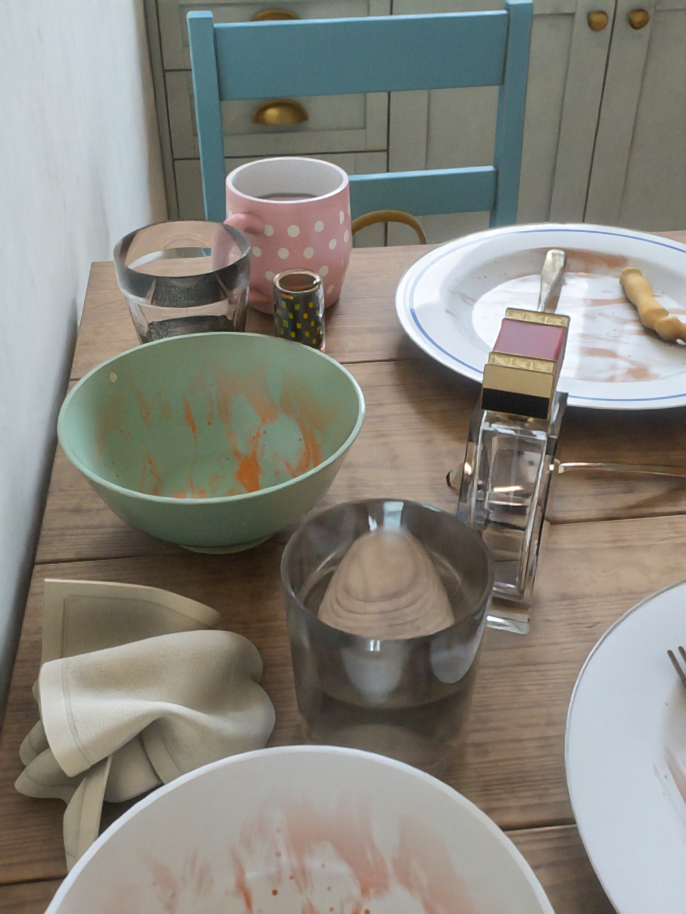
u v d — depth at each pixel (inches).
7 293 21.83
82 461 19.36
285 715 17.18
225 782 13.27
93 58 39.23
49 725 14.93
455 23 42.60
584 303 28.26
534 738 16.80
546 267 29.00
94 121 38.12
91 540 20.79
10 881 14.86
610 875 13.88
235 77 42.40
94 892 12.20
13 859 15.09
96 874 12.24
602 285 29.12
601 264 29.80
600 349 26.25
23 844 15.28
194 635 16.40
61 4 32.33
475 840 12.61
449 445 23.41
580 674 16.69
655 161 78.36
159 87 70.58
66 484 22.28
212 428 22.50
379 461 22.92
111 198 41.62
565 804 15.80
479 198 46.96
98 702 15.29
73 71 33.79
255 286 27.69
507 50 43.53
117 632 17.57
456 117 74.52
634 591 19.56
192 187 75.06
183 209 75.98
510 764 16.39
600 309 27.98
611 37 72.22
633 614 17.83
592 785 15.05
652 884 13.84
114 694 15.66
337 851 13.67
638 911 13.48
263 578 19.87
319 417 21.60
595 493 21.98
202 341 22.22
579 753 15.49
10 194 22.85
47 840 15.33
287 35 41.76
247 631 18.74
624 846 14.28
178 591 19.59
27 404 22.99
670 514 21.47
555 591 19.56
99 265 30.93
